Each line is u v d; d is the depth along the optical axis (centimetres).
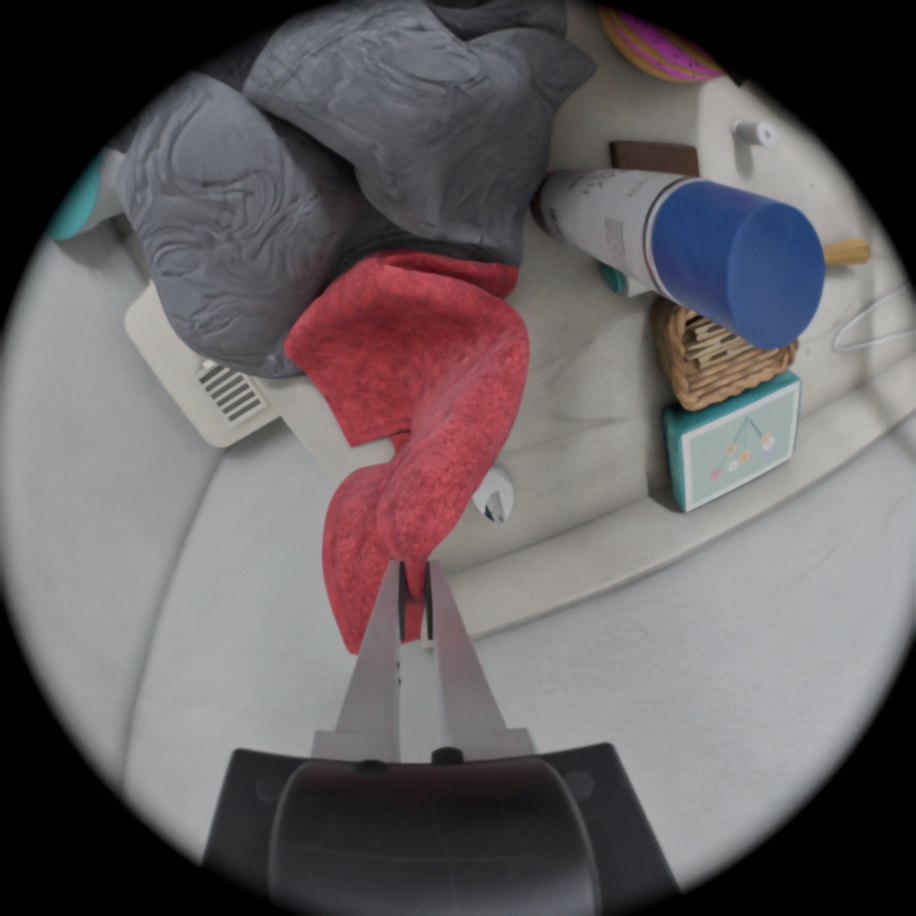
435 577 16.4
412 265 24.4
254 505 86.2
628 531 44.5
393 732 8.8
